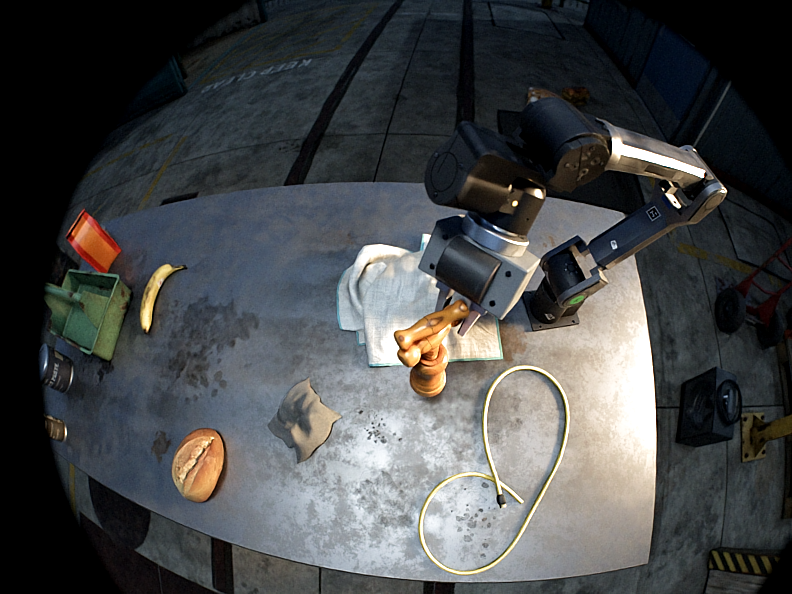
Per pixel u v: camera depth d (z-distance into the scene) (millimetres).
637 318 694
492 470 584
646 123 2284
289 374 637
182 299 682
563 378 649
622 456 603
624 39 2337
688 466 1415
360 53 2483
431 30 2722
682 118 1875
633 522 562
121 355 633
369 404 625
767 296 1775
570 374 651
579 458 603
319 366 644
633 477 590
